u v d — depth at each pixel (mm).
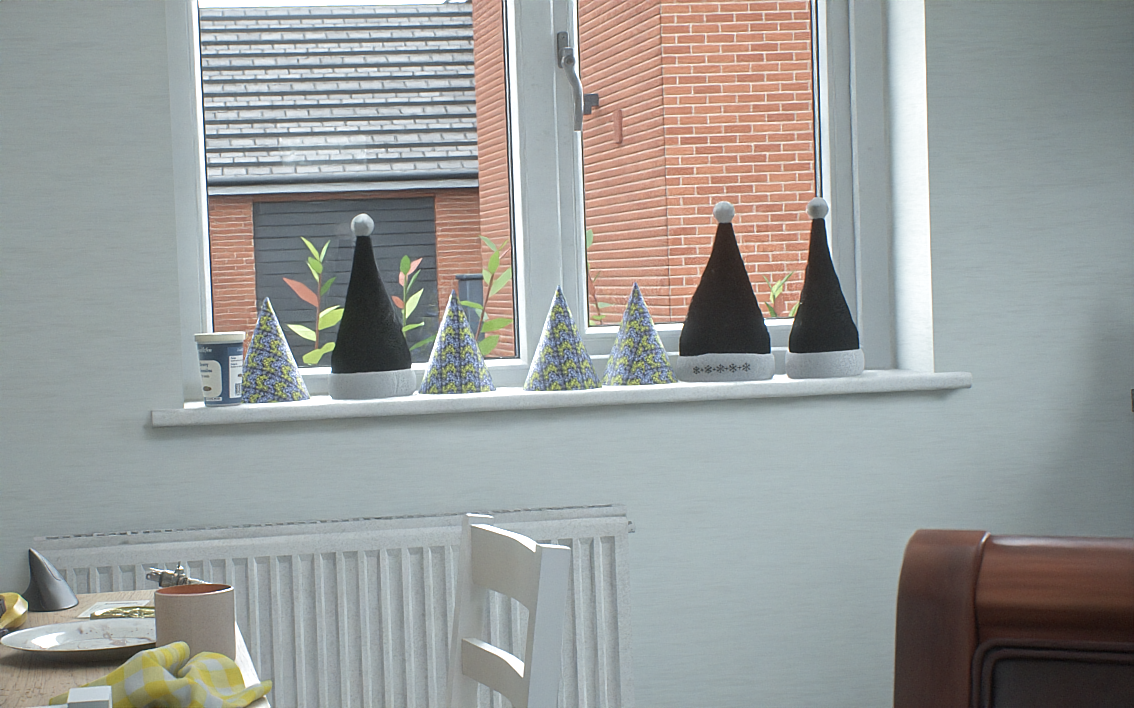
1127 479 3704
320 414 3457
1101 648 1101
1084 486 3693
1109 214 3684
